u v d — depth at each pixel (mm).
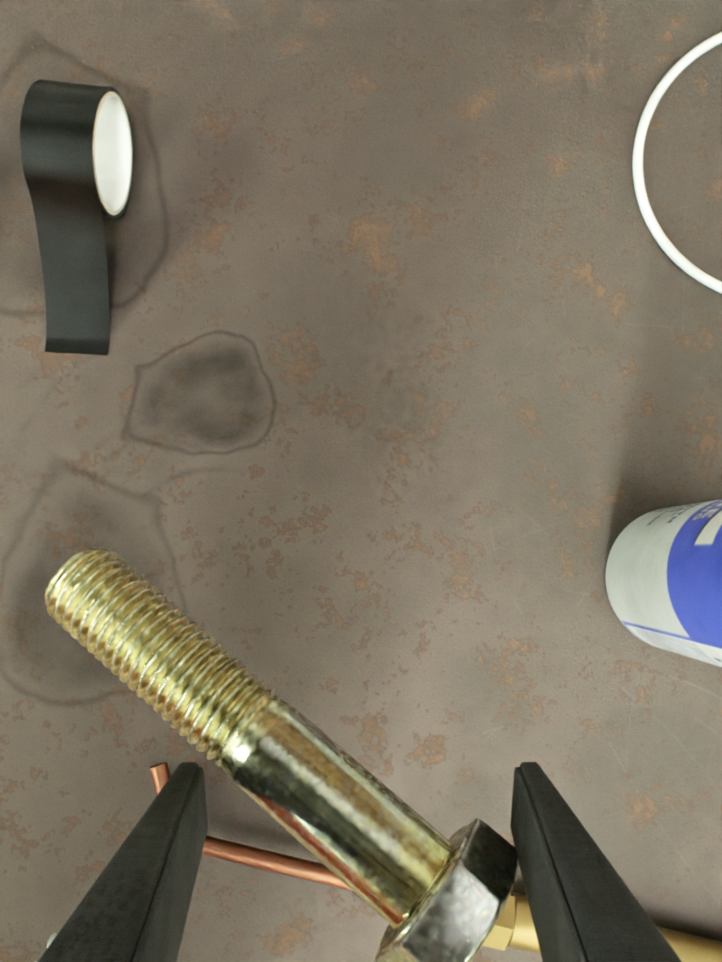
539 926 137
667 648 411
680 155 469
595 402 458
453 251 464
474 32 474
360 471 454
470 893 140
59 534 451
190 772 156
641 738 444
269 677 446
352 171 467
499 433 456
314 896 437
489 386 458
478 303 462
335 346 460
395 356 459
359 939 436
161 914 125
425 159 468
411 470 455
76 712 444
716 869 439
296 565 450
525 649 447
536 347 460
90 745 443
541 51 473
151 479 454
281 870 417
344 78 471
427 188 467
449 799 441
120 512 452
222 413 457
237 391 458
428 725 444
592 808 441
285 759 153
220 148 468
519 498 454
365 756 443
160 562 450
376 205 466
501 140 469
